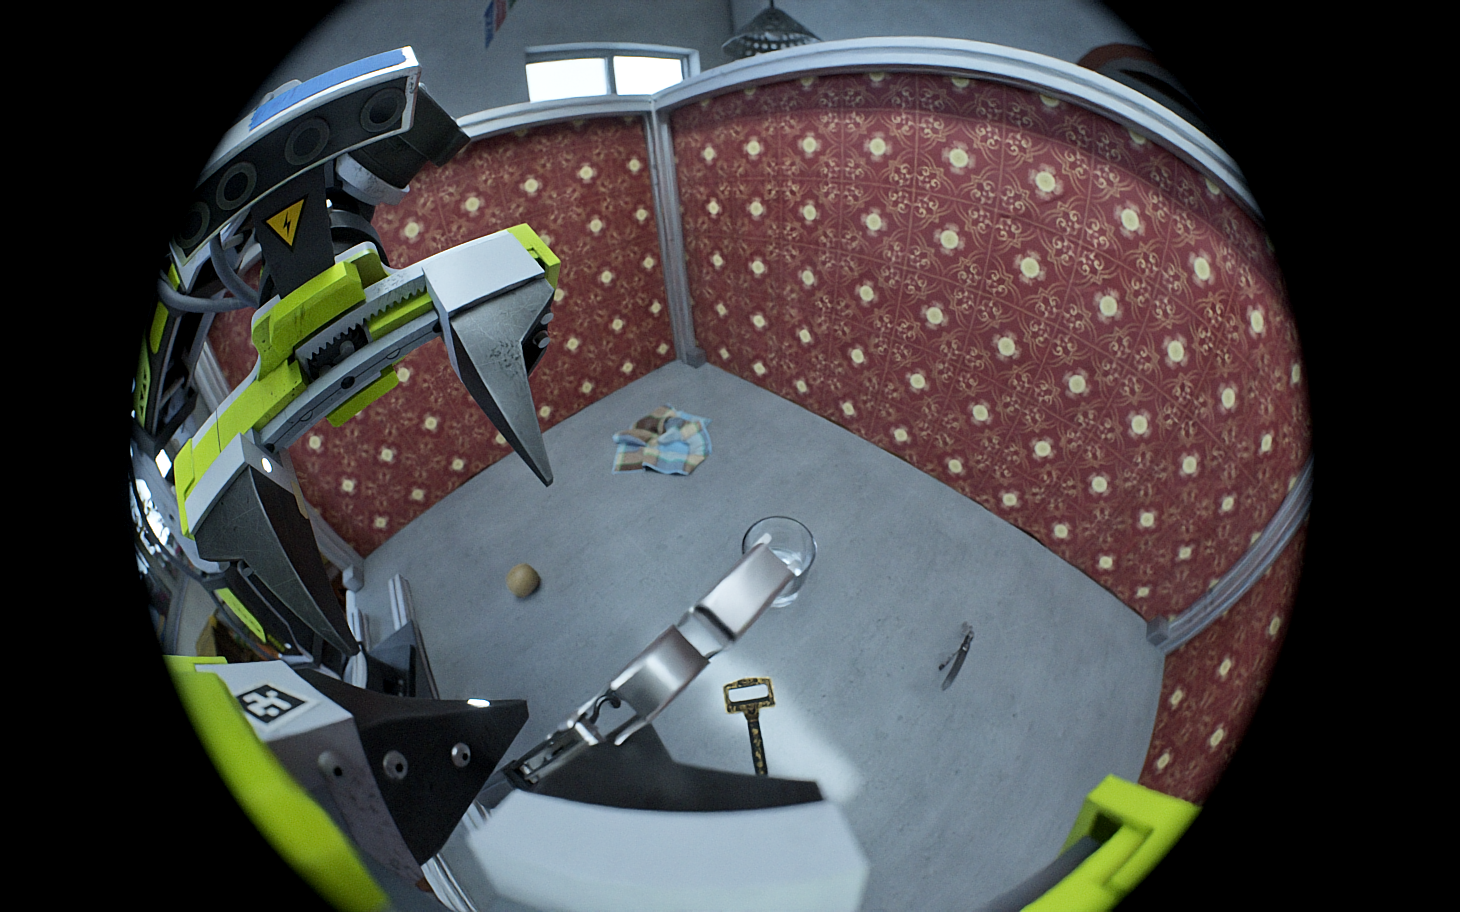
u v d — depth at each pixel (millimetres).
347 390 73
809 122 351
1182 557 189
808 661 363
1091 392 275
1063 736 207
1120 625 274
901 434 565
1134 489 255
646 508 547
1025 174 208
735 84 339
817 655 367
